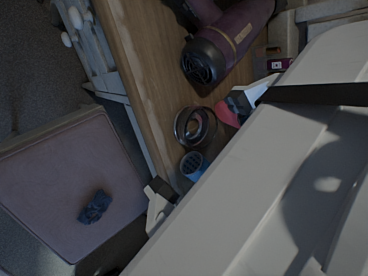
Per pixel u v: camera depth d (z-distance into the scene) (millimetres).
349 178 54
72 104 850
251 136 87
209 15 248
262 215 60
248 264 55
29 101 750
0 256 814
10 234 819
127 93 267
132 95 262
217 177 83
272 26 392
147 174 1208
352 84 64
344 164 58
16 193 437
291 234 54
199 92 330
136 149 1115
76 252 564
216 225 68
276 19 379
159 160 315
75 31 458
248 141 86
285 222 57
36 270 926
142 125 285
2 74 679
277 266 51
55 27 741
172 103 301
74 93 844
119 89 355
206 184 84
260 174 71
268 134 82
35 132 521
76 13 269
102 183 566
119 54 235
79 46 474
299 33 400
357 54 81
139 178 650
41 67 746
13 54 684
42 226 487
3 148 441
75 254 564
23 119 752
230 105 150
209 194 79
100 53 354
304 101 75
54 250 529
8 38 665
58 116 827
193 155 347
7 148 439
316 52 99
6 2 638
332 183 56
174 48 278
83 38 398
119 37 228
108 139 543
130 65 245
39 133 472
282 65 363
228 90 376
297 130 74
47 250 936
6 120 719
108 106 953
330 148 64
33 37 707
